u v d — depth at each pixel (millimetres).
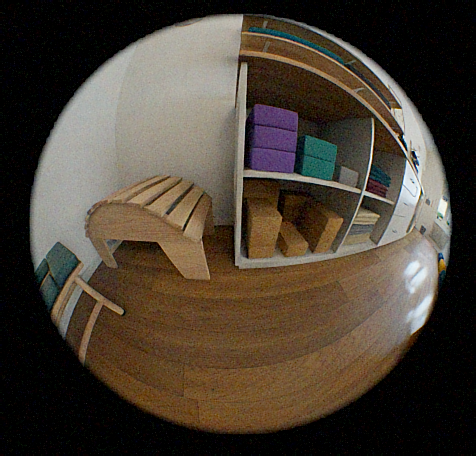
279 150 343
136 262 577
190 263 483
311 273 586
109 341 143
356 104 173
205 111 552
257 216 450
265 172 352
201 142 667
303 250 558
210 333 335
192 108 528
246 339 323
